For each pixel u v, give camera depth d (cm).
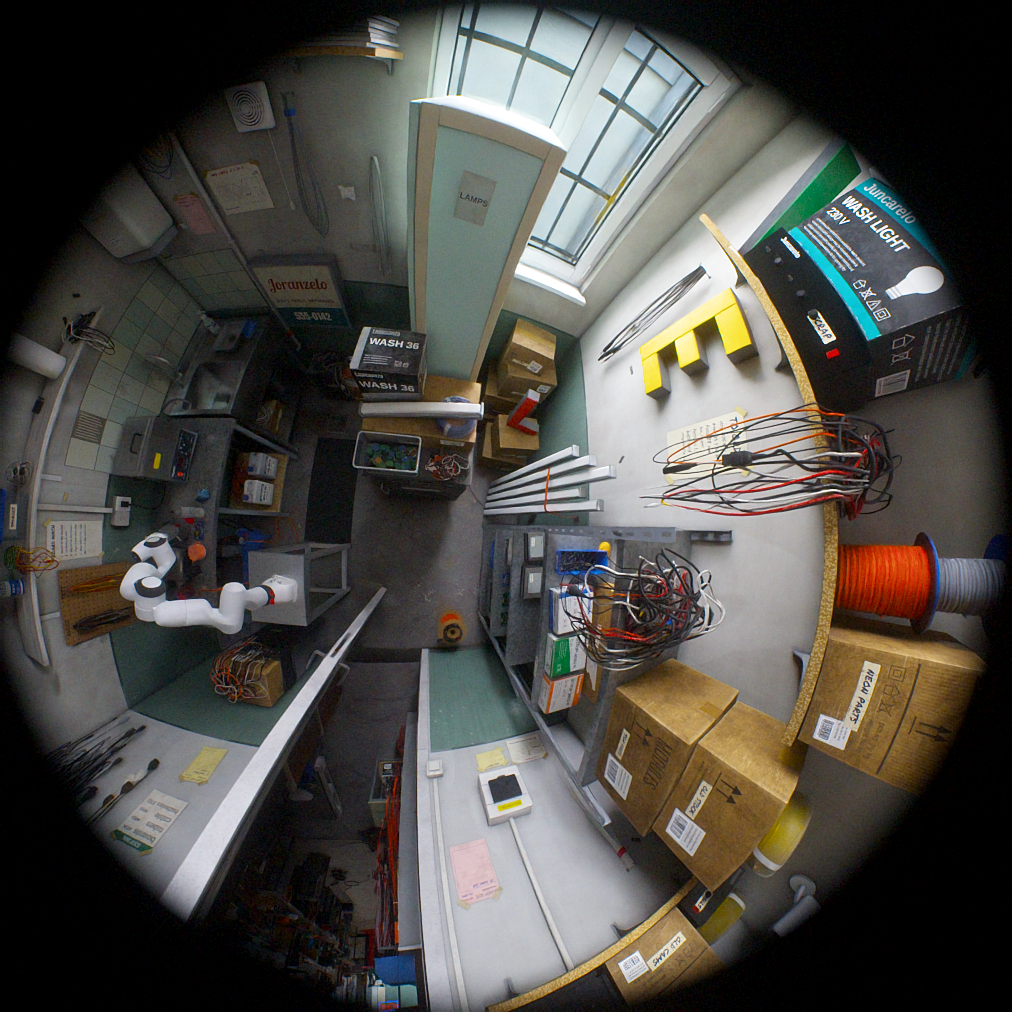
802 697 14.1
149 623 30.2
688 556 60.3
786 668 27.2
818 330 13.8
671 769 25.8
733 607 45.0
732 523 48.8
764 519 39.9
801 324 16.1
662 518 73.9
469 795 59.8
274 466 137.5
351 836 121.6
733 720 27.5
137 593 27.9
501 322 121.2
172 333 47.9
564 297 93.1
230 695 67.9
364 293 91.5
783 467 22.4
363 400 179.6
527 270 83.6
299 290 73.5
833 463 15.2
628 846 31.9
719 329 42.0
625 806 30.8
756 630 37.3
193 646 78.5
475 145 16.0
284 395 141.6
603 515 107.0
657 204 38.7
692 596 39.8
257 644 94.9
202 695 60.3
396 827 66.7
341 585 168.8
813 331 14.6
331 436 172.4
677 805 21.2
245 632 120.4
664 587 44.1
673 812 20.8
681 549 58.8
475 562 209.6
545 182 23.1
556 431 158.7
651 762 30.5
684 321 52.6
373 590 177.8
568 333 125.3
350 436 178.3
